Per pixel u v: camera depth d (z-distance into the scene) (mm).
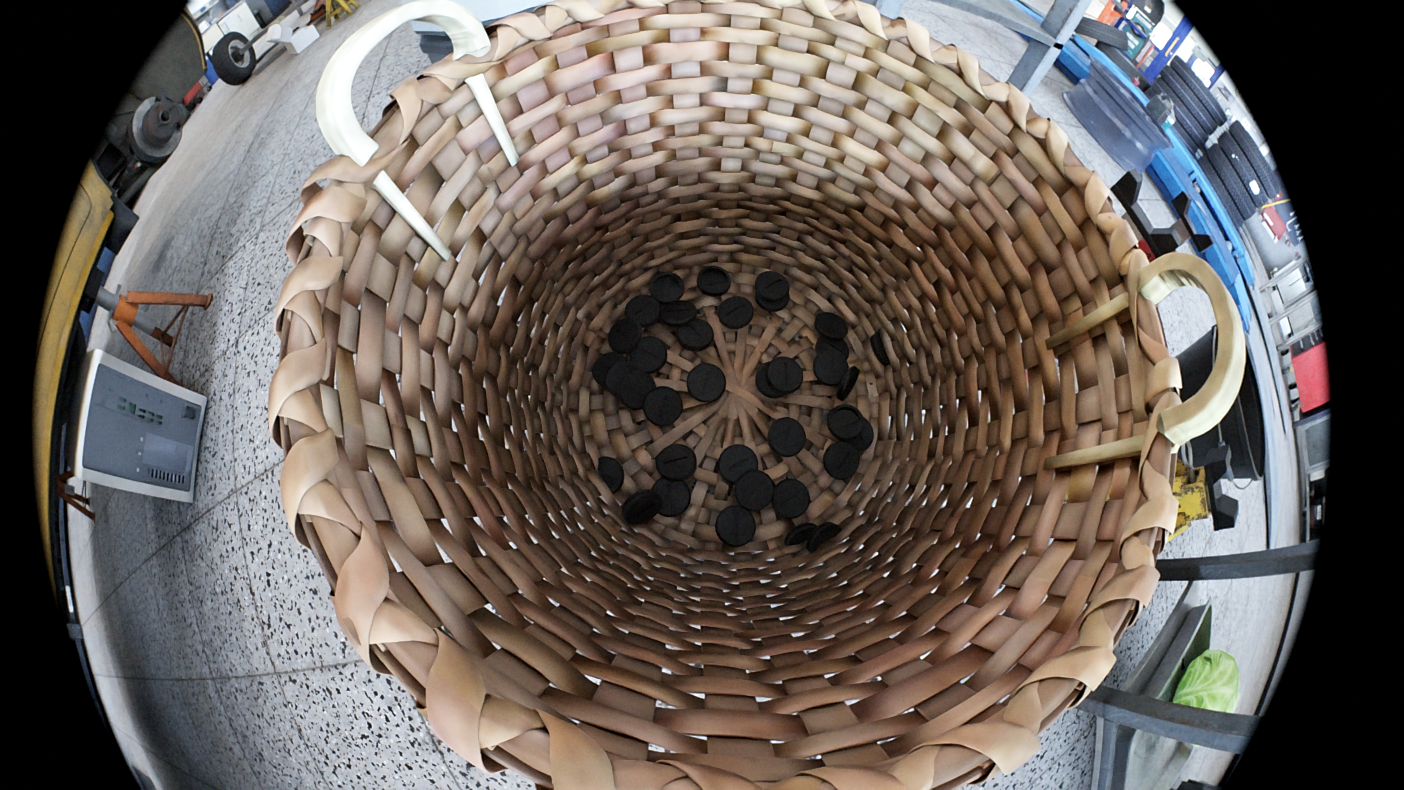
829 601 292
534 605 183
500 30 166
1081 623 106
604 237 404
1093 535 139
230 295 495
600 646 183
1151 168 655
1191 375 308
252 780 277
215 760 264
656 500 386
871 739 117
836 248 423
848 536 375
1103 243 160
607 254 419
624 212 394
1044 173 187
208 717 295
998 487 248
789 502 401
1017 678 114
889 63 221
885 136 284
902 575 268
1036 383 239
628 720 126
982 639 153
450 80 164
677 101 297
